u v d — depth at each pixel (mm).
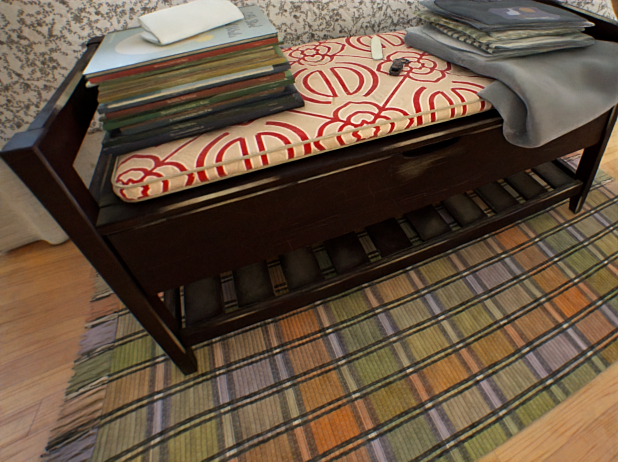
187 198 497
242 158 517
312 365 720
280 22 914
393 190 673
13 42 682
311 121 585
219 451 586
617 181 1226
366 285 885
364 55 801
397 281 897
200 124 542
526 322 806
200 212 514
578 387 684
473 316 821
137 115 501
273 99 582
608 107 752
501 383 696
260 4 872
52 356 712
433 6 845
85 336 745
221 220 538
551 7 890
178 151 517
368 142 618
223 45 524
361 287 880
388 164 633
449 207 937
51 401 649
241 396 660
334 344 760
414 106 634
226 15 587
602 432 625
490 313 827
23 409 641
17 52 692
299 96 625
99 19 714
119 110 491
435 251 850
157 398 647
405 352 750
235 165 518
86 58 582
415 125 635
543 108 676
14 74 708
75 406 637
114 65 470
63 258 911
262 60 557
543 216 1083
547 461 590
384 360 735
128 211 472
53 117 424
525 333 784
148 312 554
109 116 486
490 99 665
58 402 647
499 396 675
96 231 446
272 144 540
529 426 636
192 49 506
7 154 356
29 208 865
